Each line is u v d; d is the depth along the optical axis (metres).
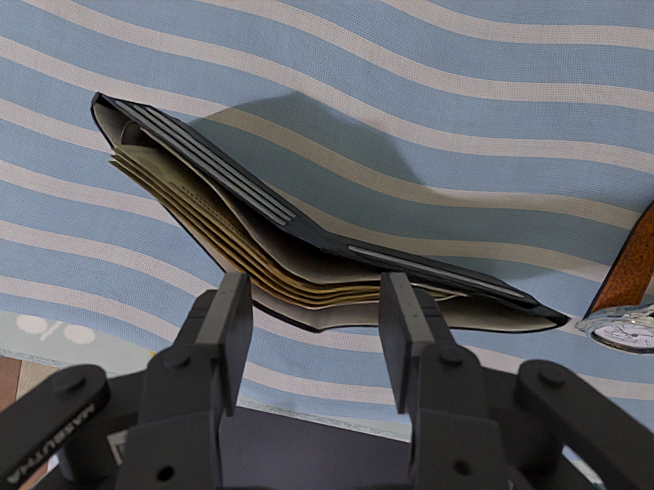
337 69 0.216
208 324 0.097
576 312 0.226
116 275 0.226
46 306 0.228
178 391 0.076
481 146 0.219
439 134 0.219
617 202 0.221
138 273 0.226
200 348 0.088
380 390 0.230
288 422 0.888
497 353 0.228
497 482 0.055
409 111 0.218
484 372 0.089
